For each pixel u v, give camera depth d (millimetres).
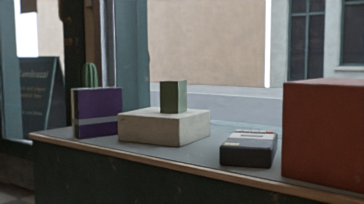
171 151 1418
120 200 1465
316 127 1033
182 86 1587
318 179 1042
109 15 2126
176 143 1474
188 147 1477
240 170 1181
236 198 1159
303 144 1061
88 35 2274
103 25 2127
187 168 1244
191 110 1658
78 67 2336
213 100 8245
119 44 2143
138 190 1403
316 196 1000
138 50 2244
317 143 1035
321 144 1028
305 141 1057
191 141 1543
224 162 1224
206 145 1507
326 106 1011
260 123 5485
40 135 1736
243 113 6416
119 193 1465
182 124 1479
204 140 1595
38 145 1760
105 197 1515
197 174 1223
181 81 1577
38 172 1780
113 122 1703
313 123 1038
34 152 1785
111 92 1686
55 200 1719
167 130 1486
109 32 2138
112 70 2151
